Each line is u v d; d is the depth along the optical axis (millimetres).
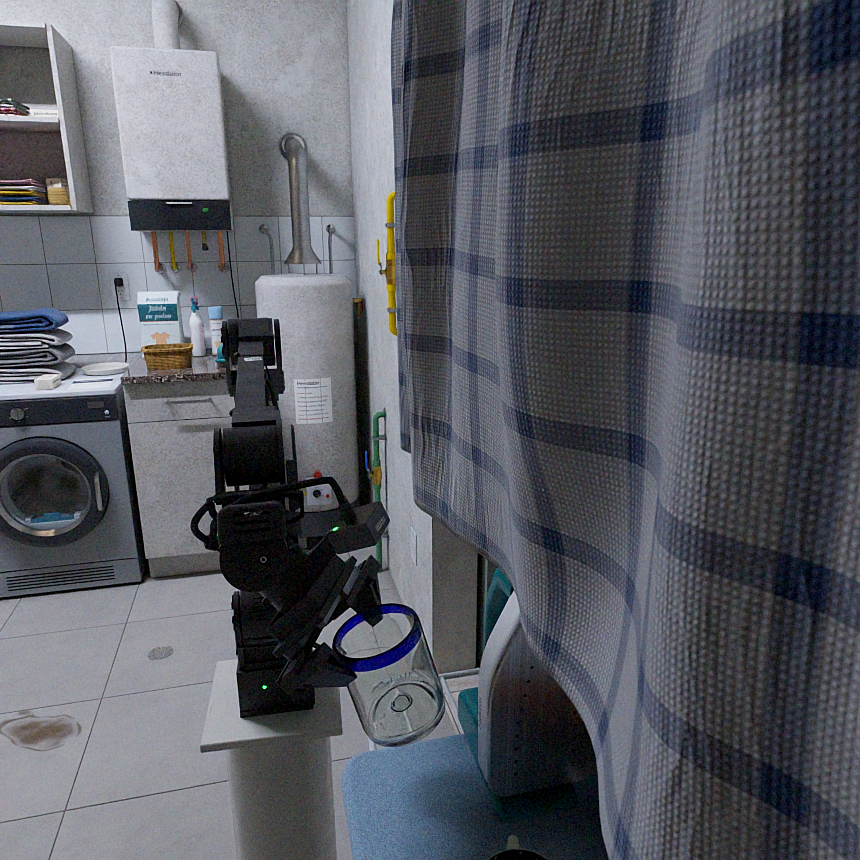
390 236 2174
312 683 605
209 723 869
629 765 152
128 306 3084
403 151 310
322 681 607
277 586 624
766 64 95
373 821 636
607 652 199
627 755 156
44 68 2757
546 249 182
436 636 2199
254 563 568
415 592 2416
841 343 97
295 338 2861
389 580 2868
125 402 2622
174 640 2449
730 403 112
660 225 158
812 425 103
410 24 289
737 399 111
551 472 205
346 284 2931
